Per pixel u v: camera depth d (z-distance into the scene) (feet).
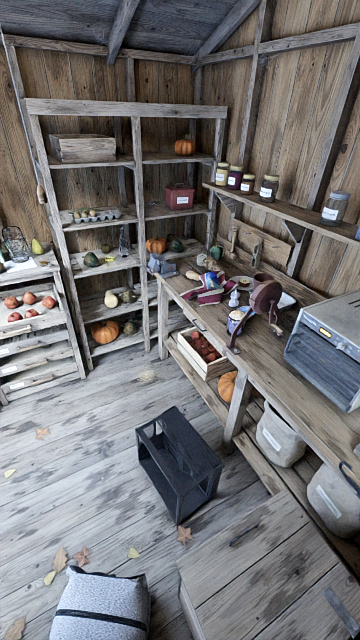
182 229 8.336
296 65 4.350
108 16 4.640
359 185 4.002
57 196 6.350
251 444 5.381
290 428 4.366
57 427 6.355
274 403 3.990
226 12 4.956
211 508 5.152
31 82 5.154
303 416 3.434
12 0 4.079
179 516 4.667
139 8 4.575
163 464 4.563
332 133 3.946
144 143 6.590
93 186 6.583
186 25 5.121
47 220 6.521
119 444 6.076
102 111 4.650
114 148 5.171
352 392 3.281
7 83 5.019
